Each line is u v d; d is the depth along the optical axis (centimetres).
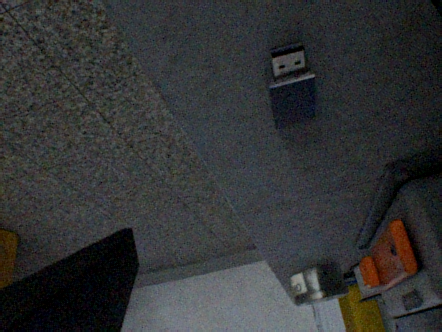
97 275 6.3
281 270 56.2
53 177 135.2
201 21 12.7
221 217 204.7
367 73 16.9
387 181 28.4
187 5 12.0
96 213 170.6
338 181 28.2
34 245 194.0
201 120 18.0
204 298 273.7
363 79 17.3
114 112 109.1
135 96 104.7
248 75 15.7
